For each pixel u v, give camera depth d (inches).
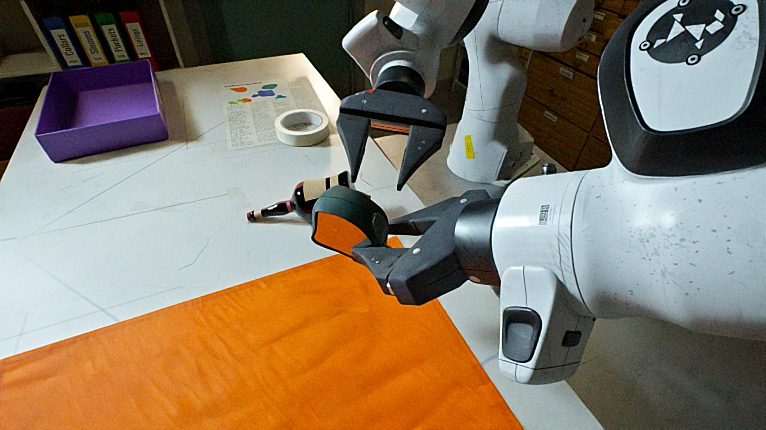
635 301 7.40
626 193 7.39
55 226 21.62
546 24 23.36
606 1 65.56
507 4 24.33
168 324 17.20
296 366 15.93
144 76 35.20
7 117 69.71
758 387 20.20
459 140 32.56
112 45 68.12
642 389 19.95
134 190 24.17
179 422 14.21
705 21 6.51
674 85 6.59
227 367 15.82
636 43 7.25
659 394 19.78
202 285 18.90
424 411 14.77
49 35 65.43
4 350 16.13
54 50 65.77
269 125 30.61
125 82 34.79
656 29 7.08
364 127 17.36
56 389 14.99
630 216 7.19
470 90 29.52
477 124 30.18
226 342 16.64
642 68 7.04
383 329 17.35
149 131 27.65
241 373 15.65
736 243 5.90
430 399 15.11
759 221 5.76
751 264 5.79
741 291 5.95
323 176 25.83
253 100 33.76
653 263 6.80
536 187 8.96
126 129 26.86
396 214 23.20
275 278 19.29
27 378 15.27
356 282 19.27
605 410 19.11
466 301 18.65
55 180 24.69
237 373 15.64
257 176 25.62
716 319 6.45
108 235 21.22
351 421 14.41
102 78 33.80
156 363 15.86
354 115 17.73
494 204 10.23
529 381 8.30
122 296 18.29
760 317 5.97
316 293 18.68
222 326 17.21
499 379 15.82
